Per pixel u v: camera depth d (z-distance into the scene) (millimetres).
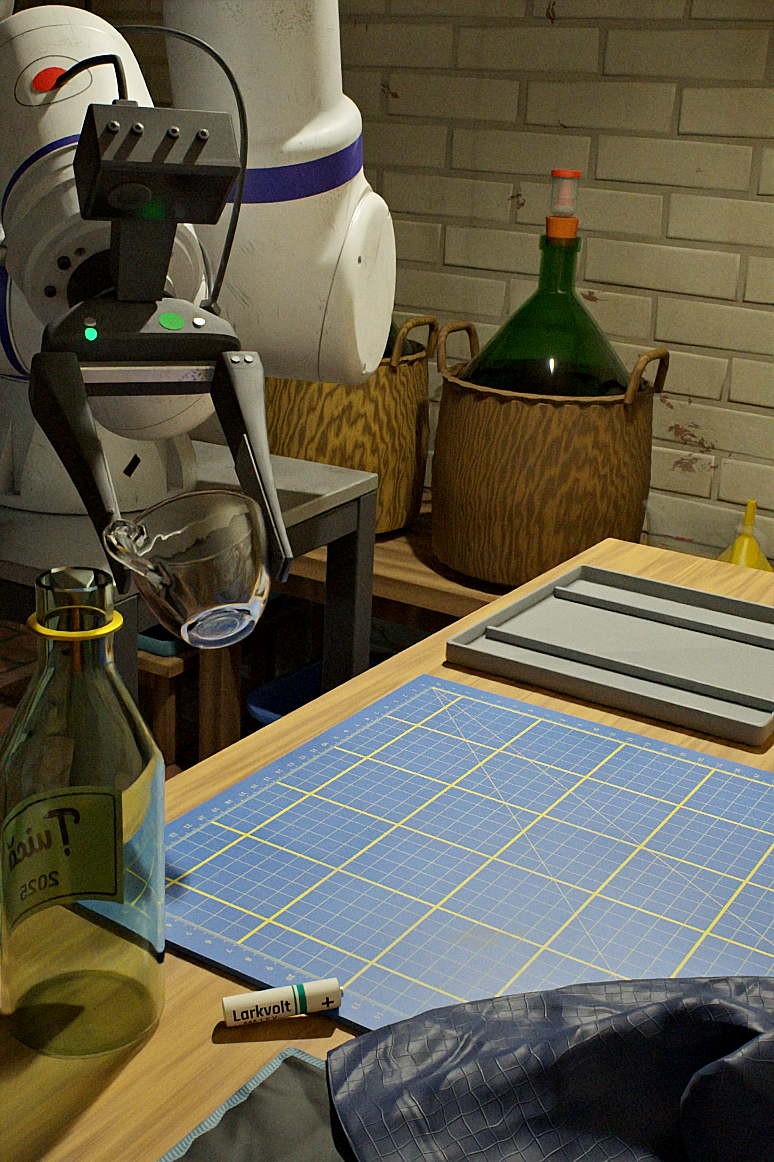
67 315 670
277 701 2326
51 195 704
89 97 742
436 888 597
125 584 598
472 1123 449
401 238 2290
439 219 2248
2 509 1179
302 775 690
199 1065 485
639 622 928
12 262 711
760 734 753
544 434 1796
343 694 797
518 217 2171
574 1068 456
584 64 2056
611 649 878
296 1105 466
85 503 633
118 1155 442
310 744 724
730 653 882
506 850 630
